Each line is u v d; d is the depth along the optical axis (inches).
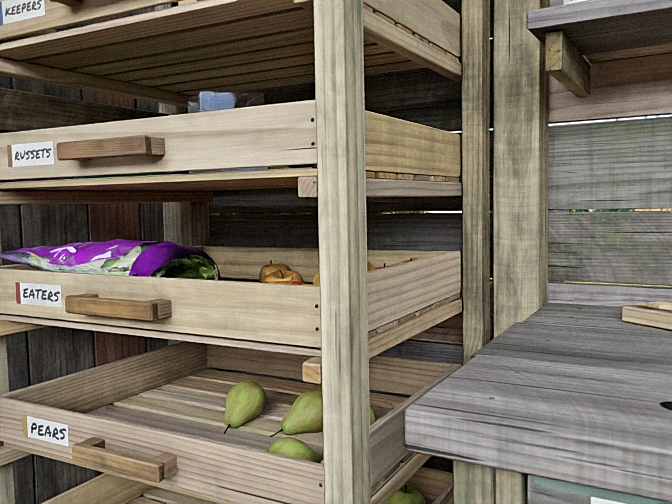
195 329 29.01
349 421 24.69
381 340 30.18
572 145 41.41
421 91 46.15
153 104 54.49
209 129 27.73
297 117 25.49
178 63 38.97
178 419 40.23
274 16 29.19
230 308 27.92
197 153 28.16
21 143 34.00
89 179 32.19
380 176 30.32
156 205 54.99
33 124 43.08
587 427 18.92
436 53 35.84
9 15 33.61
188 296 29.07
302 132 25.43
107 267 33.03
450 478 42.59
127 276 30.95
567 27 31.57
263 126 26.33
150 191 46.11
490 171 44.14
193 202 51.42
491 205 44.28
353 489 24.93
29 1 32.76
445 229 46.05
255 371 49.96
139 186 35.65
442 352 46.89
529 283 40.47
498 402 21.33
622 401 21.25
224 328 28.17
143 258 33.26
